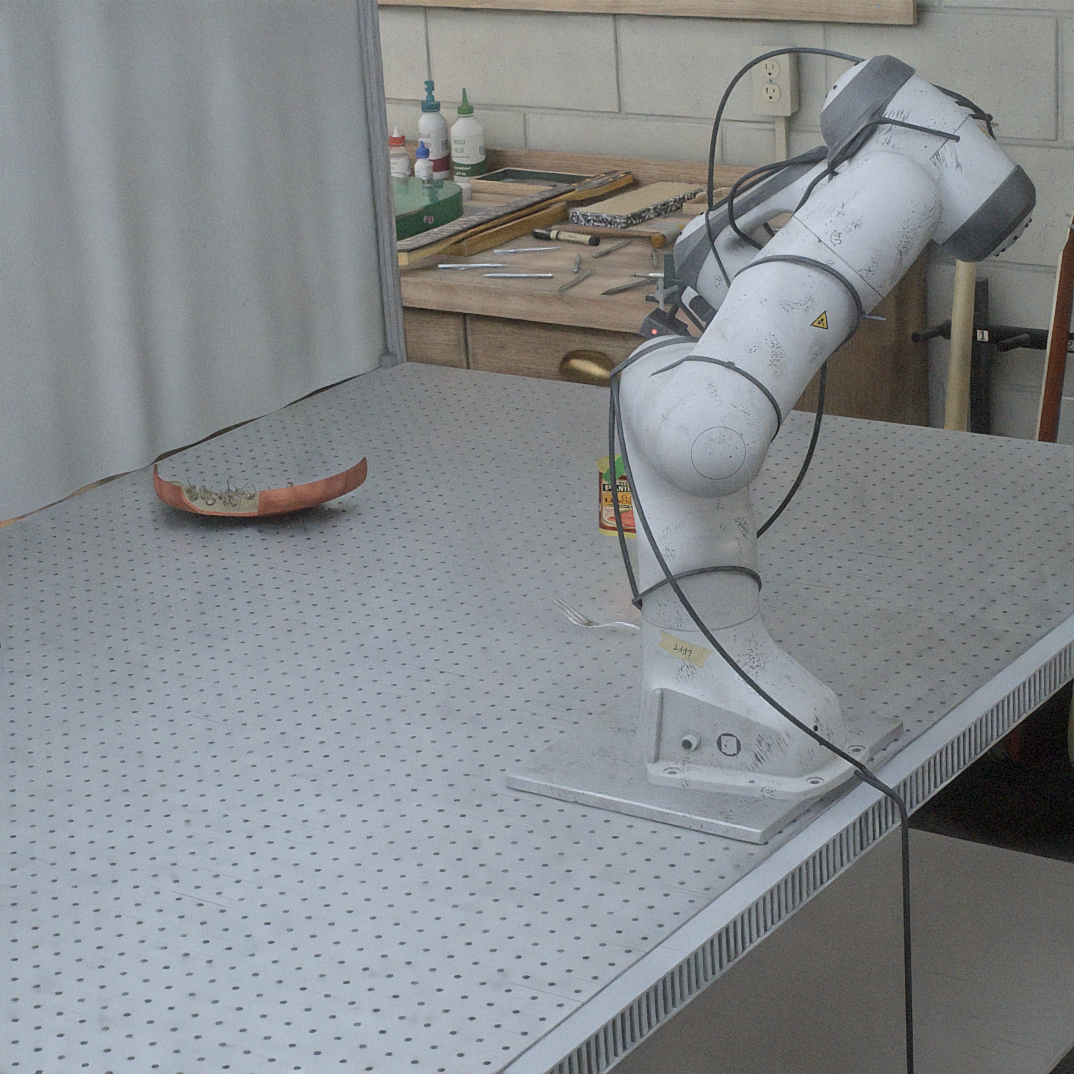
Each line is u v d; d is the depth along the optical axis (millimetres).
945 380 4434
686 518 2458
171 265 3578
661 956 2205
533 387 3812
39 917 2336
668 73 4562
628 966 2188
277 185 3729
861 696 2685
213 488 3461
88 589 3127
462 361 4140
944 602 2915
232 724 2718
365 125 3868
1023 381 4346
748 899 2292
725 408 2332
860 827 2448
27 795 2583
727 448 2330
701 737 2477
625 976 2177
